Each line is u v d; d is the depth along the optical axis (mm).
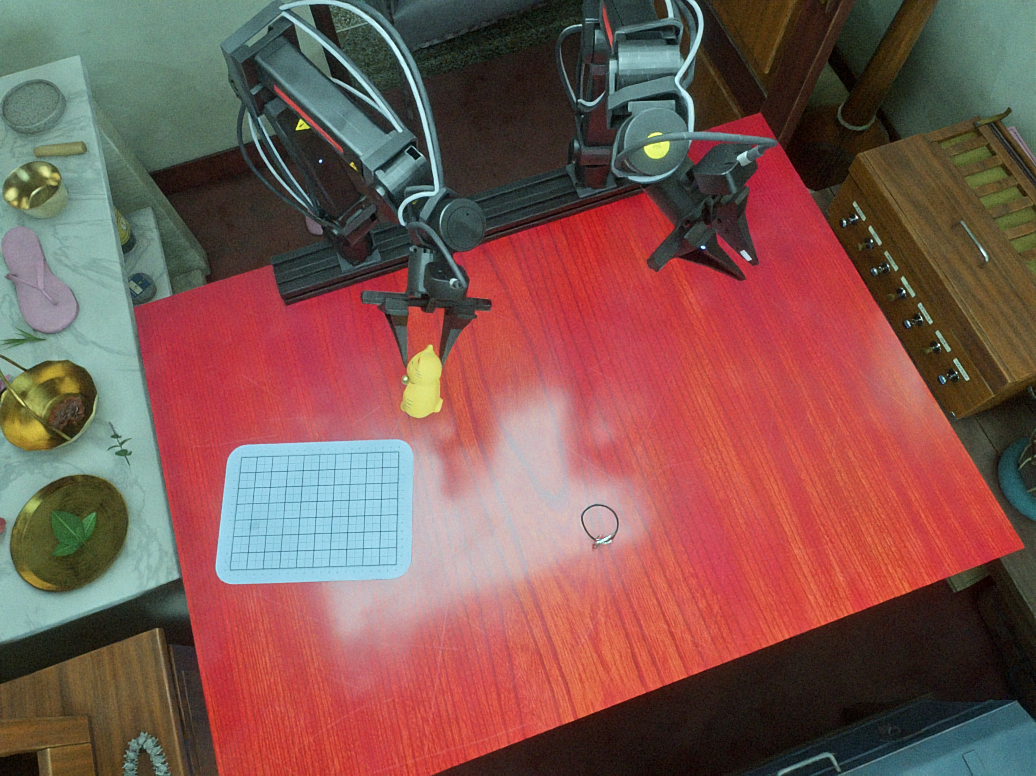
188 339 1321
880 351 1270
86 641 1468
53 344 1442
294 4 909
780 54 1712
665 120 720
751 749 1862
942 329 1615
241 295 1350
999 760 1266
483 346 1297
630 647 1109
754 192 1395
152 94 2183
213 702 1100
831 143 2182
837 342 1278
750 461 1207
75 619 1313
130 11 1944
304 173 1125
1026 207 1621
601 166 1301
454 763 1060
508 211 1351
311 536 1183
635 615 1125
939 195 1623
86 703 1202
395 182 908
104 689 1209
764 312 1304
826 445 1213
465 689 1095
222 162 2487
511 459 1221
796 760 1520
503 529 1179
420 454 1229
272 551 1176
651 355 1281
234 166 2521
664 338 1292
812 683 1913
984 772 1257
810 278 1325
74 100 1665
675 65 759
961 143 1685
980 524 1158
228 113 2335
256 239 2461
